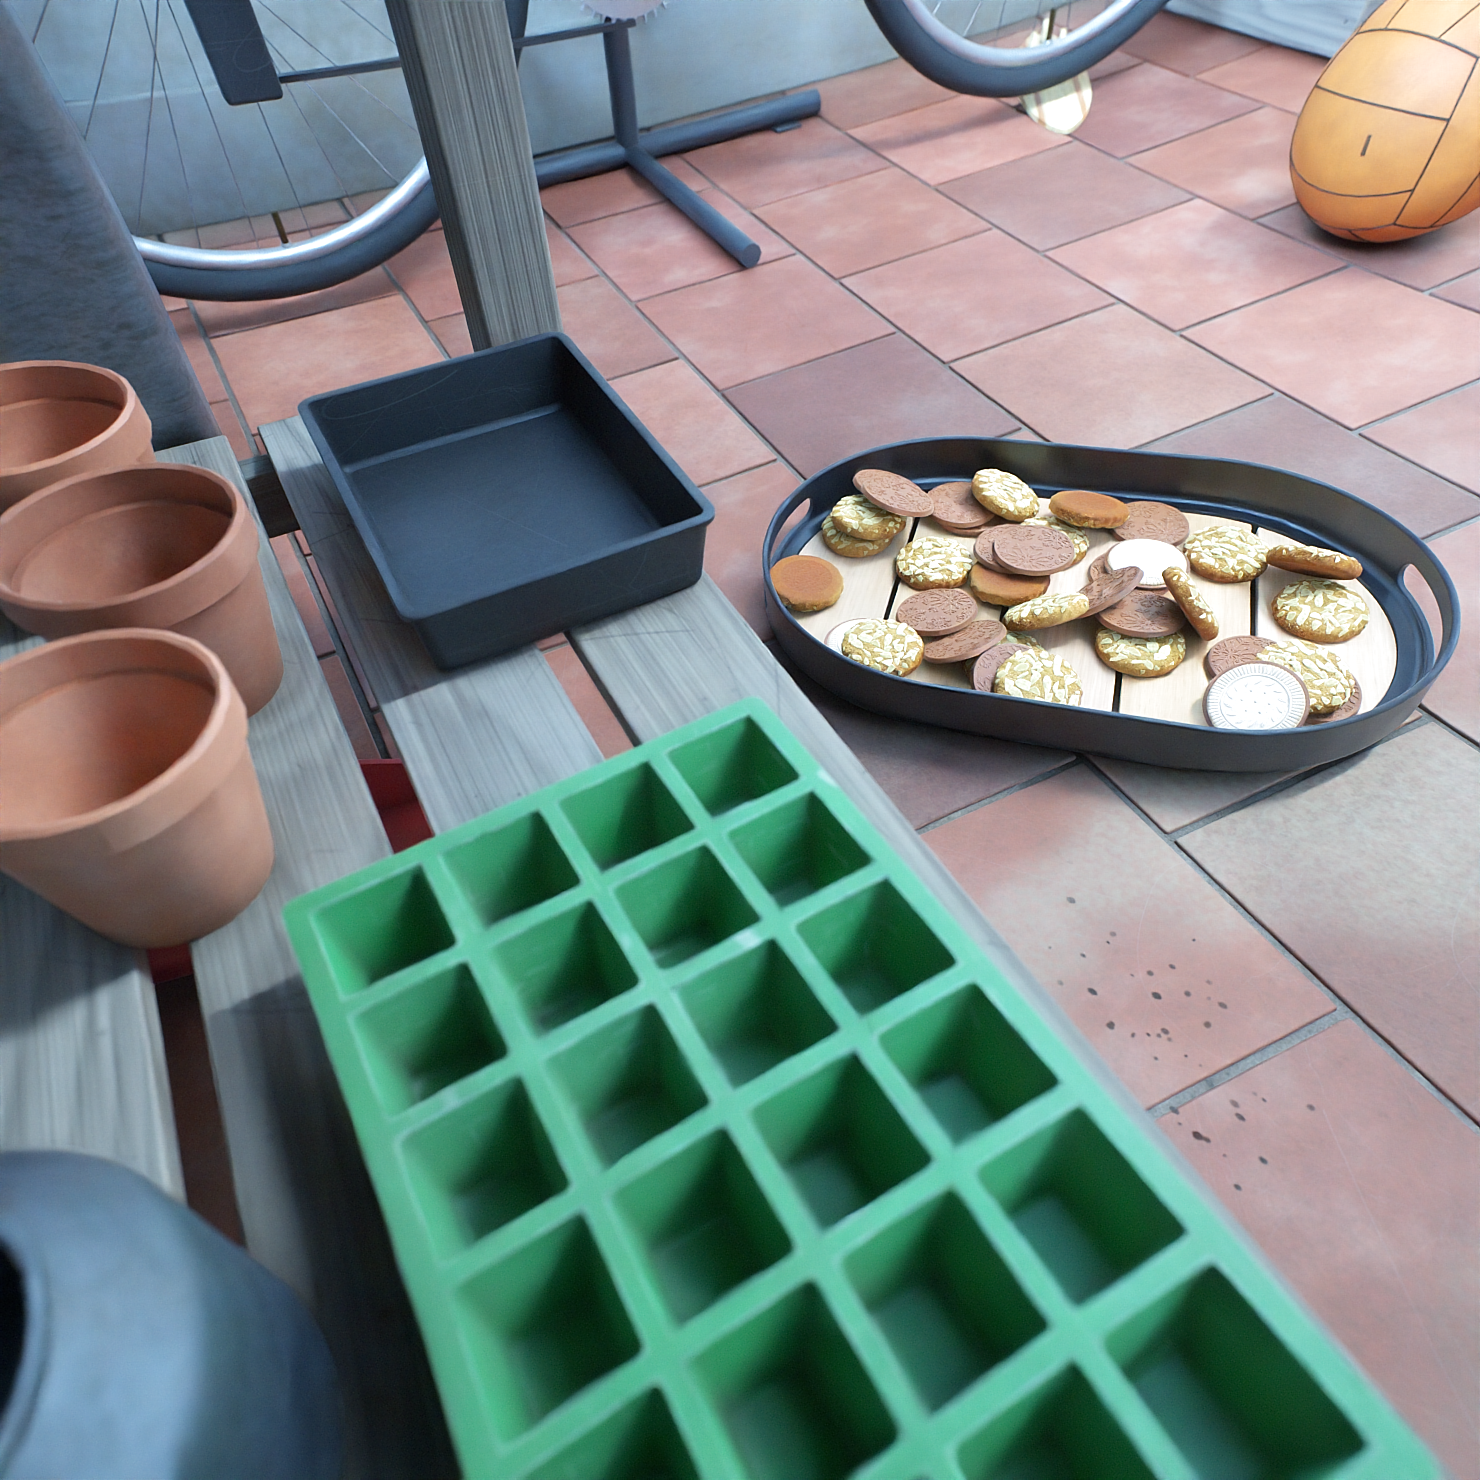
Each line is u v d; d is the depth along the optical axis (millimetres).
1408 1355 563
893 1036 397
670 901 461
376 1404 370
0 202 661
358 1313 388
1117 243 1356
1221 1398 358
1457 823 765
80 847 415
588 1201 357
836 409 1160
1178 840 766
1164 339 1206
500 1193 409
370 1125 379
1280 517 955
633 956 416
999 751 829
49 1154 319
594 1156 407
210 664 462
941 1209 361
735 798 525
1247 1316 334
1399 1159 621
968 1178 355
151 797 418
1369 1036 670
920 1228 362
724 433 1143
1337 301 1226
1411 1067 657
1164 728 757
